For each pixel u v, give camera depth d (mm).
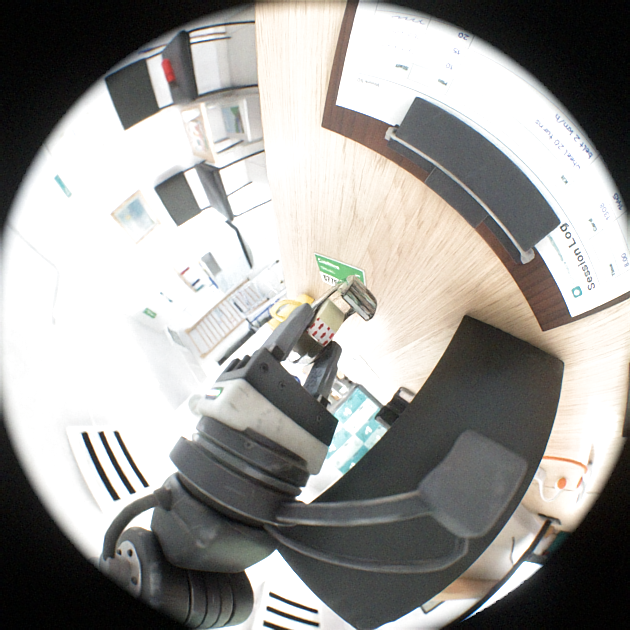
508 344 100
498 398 83
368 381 508
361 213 149
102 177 455
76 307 1011
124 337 1884
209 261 3120
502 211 56
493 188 52
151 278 2328
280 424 79
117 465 631
